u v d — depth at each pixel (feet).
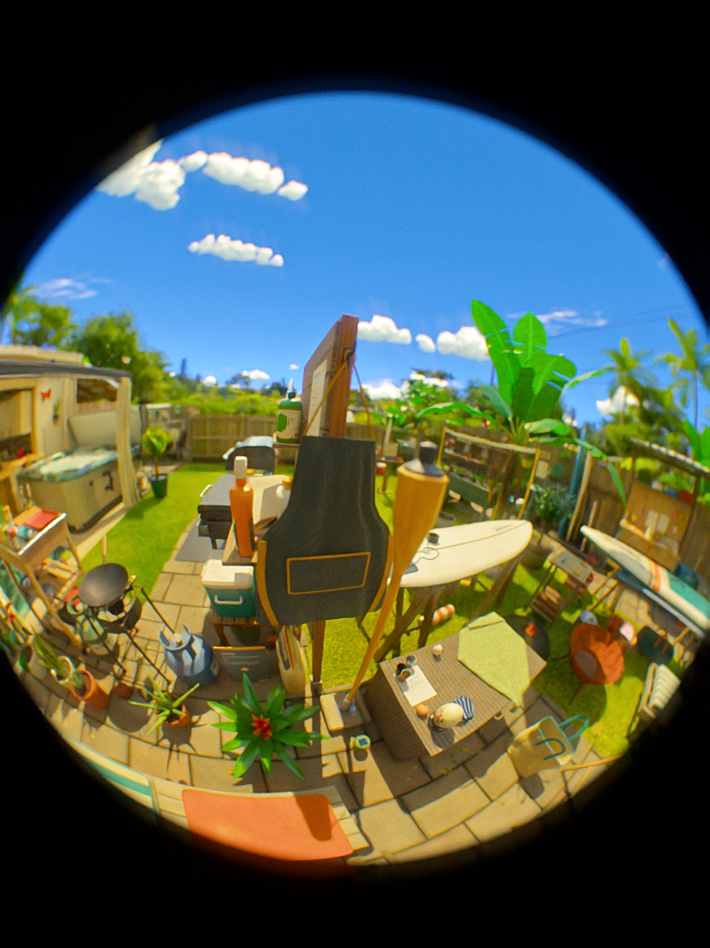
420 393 13.132
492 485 7.727
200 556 6.233
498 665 2.162
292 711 2.127
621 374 26.741
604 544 3.936
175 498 9.790
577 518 8.946
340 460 1.692
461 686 1.966
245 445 6.332
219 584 2.930
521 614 4.694
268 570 1.787
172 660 2.072
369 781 1.134
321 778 1.162
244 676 2.238
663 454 2.802
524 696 2.259
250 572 3.367
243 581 3.099
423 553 3.886
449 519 10.458
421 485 1.233
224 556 1.827
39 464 3.485
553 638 3.618
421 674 2.264
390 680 2.191
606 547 3.798
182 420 16.700
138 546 5.540
